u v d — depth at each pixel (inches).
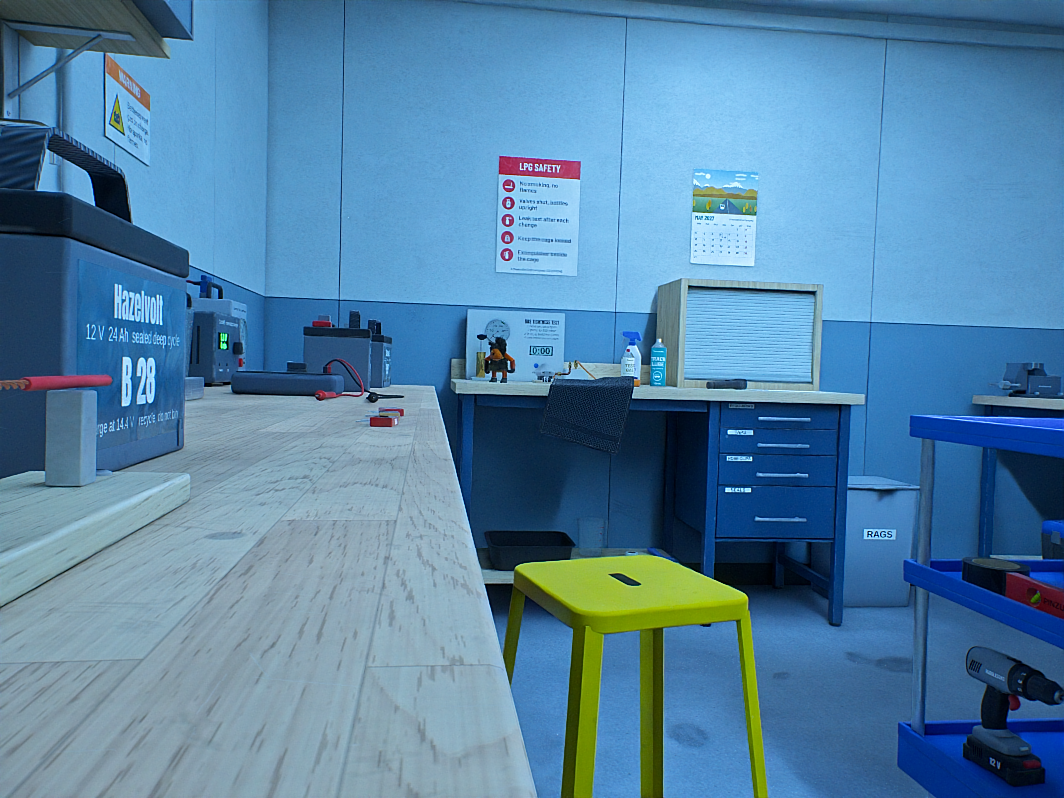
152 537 10.14
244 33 114.22
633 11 136.85
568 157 137.45
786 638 115.76
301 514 11.91
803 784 74.93
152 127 78.03
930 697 96.66
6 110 51.34
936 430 64.36
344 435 24.93
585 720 39.72
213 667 5.95
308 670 5.94
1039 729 70.16
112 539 9.57
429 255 134.96
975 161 147.14
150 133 77.52
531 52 136.02
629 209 139.16
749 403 119.49
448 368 136.03
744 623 43.54
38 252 13.26
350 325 62.22
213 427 26.34
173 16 51.01
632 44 138.22
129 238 15.83
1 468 13.30
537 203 136.84
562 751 79.36
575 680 40.20
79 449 10.92
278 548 9.72
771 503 120.48
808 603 134.00
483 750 4.79
